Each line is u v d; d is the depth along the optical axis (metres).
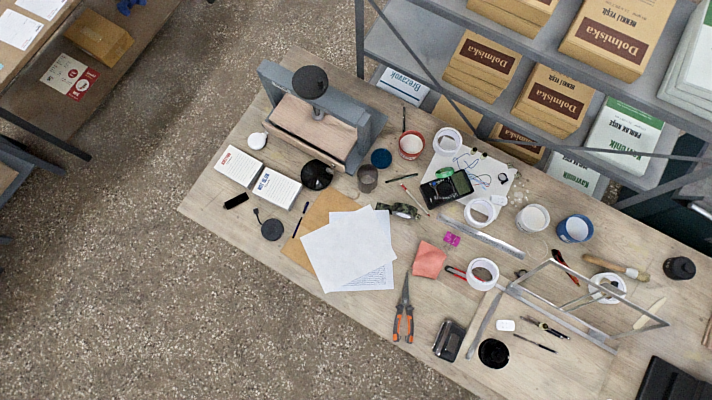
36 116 2.417
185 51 2.759
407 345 1.403
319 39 2.758
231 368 2.240
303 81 1.263
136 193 2.510
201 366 2.246
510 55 1.447
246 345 2.269
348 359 2.237
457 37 1.651
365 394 2.190
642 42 1.115
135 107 2.660
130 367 2.254
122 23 2.568
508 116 1.557
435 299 1.440
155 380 2.234
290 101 1.512
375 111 1.598
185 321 2.309
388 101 1.640
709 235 1.849
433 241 1.492
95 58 2.498
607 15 1.139
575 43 1.121
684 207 1.768
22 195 2.525
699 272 1.442
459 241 1.471
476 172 1.555
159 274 2.380
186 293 2.349
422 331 1.414
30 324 2.326
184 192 2.504
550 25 1.196
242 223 1.527
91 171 2.554
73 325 2.319
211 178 1.575
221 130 2.604
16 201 2.516
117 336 2.297
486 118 1.988
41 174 2.557
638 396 1.332
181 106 2.654
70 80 2.472
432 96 2.025
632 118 1.511
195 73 2.714
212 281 2.363
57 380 2.246
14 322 2.331
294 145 1.552
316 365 2.233
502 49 1.454
